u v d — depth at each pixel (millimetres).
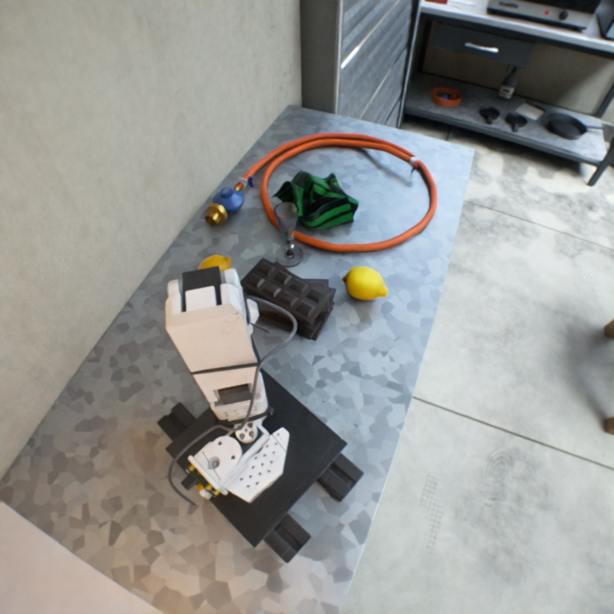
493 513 1237
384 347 579
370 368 561
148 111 532
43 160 404
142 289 646
